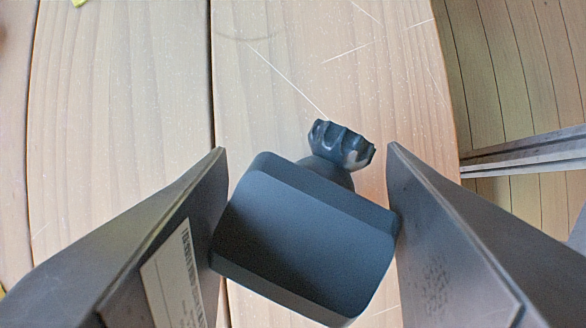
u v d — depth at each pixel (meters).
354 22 0.196
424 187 0.070
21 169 0.203
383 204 0.188
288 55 0.196
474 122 1.047
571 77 1.031
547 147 0.355
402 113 0.191
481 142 1.042
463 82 1.057
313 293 0.079
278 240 0.080
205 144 0.196
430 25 0.193
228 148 0.195
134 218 0.062
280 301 0.082
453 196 0.063
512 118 1.039
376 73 0.193
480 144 1.041
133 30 0.204
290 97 0.195
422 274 0.071
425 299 0.069
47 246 0.199
